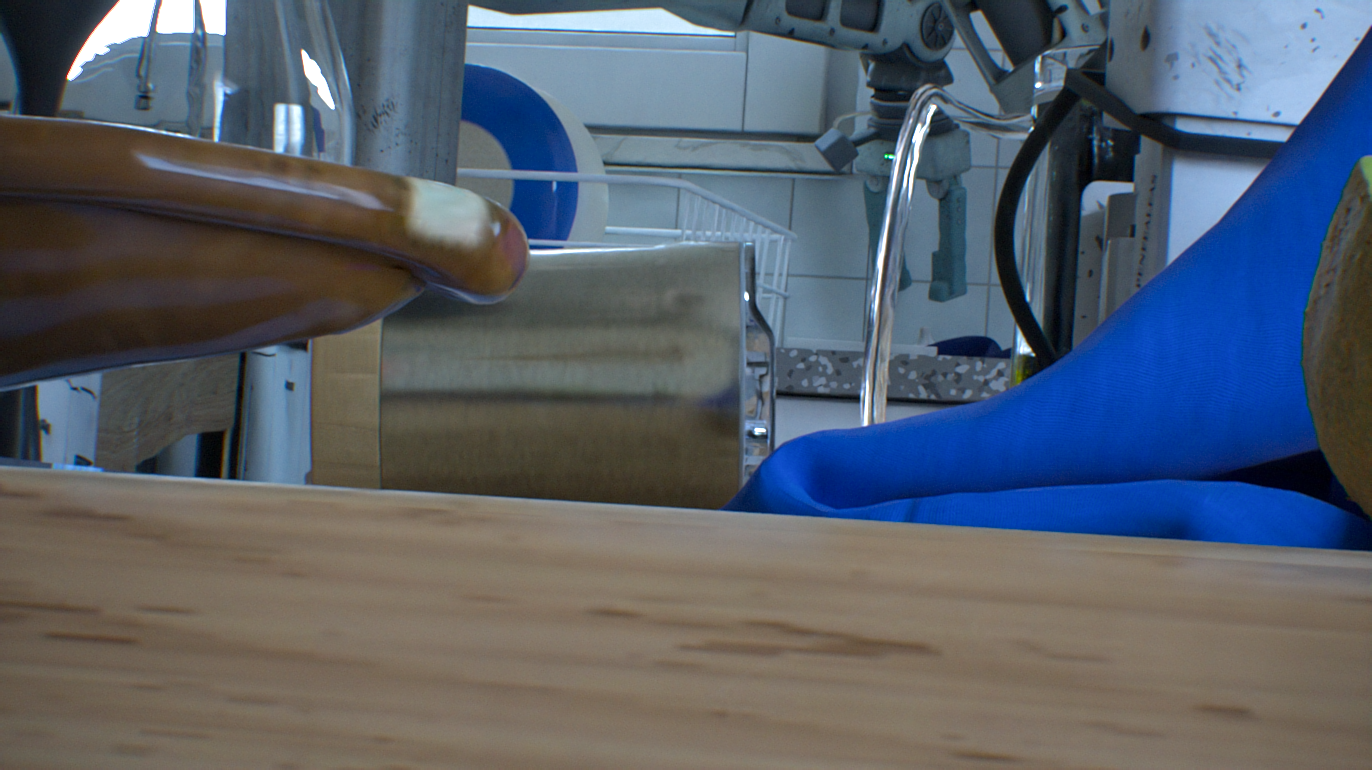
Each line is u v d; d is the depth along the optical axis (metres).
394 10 2.314
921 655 0.269
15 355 0.510
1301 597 0.264
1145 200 0.799
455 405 0.989
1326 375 0.414
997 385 2.677
